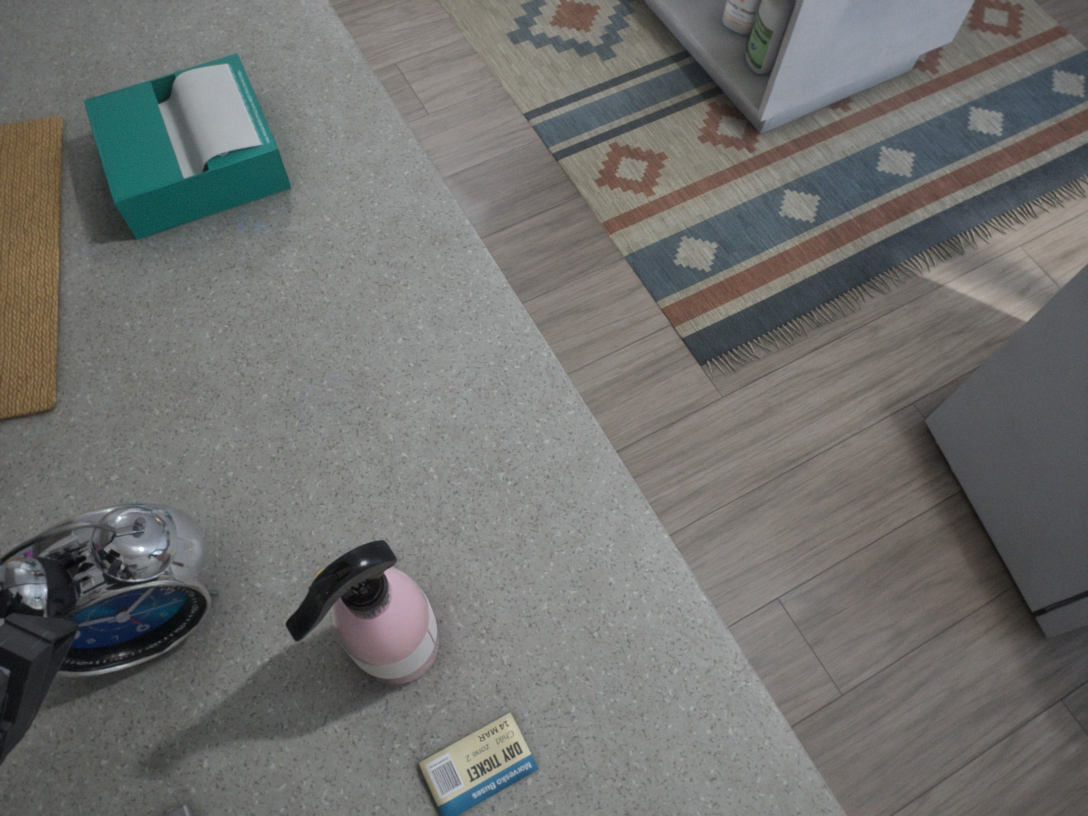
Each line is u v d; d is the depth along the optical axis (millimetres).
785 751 570
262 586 615
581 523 638
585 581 619
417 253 744
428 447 664
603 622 606
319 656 594
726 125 2025
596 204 1915
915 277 1846
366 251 745
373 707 579
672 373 1734
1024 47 2160
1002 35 2178
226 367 693
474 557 626
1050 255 1877
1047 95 2087
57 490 644
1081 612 1391
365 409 678
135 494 644
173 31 862
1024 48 2158
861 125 2032
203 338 704
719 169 1965
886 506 1614
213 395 681
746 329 1777
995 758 1419
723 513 1604
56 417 671
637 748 570
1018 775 1407
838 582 1548
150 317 713
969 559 1570
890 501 1618
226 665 590
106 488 646
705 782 561
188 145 749
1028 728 1440
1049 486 1387
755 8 1930
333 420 673
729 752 569
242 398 681
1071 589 1400
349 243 748
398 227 756
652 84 2081
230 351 699
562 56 2119
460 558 626
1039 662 1489
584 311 1796
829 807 555
